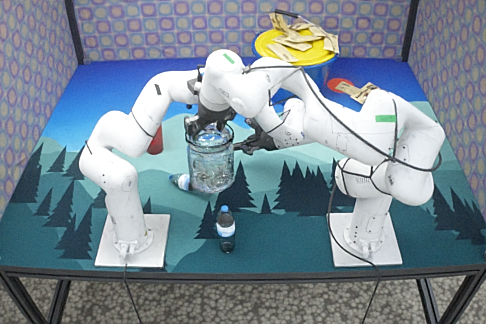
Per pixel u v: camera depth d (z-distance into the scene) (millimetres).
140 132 1184
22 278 2180
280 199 1531
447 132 1752
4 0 1443
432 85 1894
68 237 1417
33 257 1355
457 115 1652
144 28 2134
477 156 1493
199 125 1123
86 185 1592
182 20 2108
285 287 2152
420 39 2005
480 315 1973
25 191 1572
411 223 1439
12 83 1552
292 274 1322
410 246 1370
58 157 1707
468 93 1549
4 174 1503
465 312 1994
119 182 1169
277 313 2048
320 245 1386
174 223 1460
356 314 2028
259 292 2134
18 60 1589
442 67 1775
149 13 2082
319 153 1701
